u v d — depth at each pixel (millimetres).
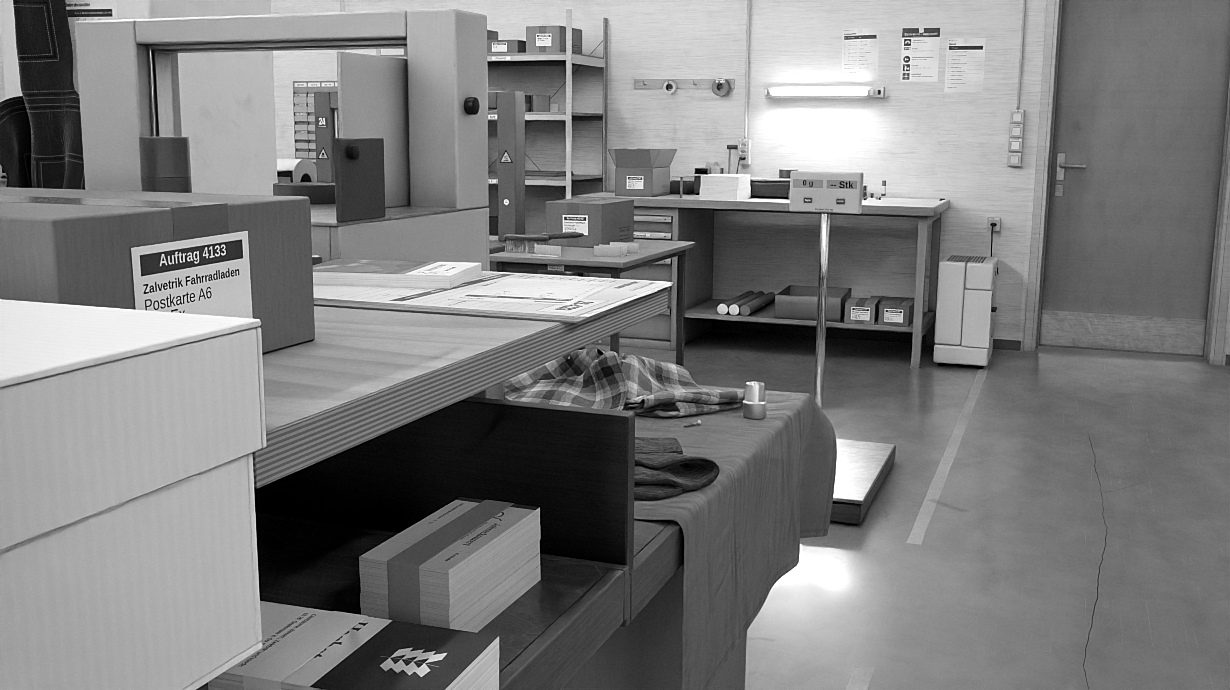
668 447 1386
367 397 652
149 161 1177
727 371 6150
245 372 528
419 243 1450
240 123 2946
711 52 7158
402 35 1522
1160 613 3083
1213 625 3008
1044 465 4460
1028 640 2914
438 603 806
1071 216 6759
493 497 1037
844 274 7098
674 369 1748
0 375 410
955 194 6800
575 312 926
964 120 6717
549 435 1008
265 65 3020
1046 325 6902
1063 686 2671
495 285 1076
